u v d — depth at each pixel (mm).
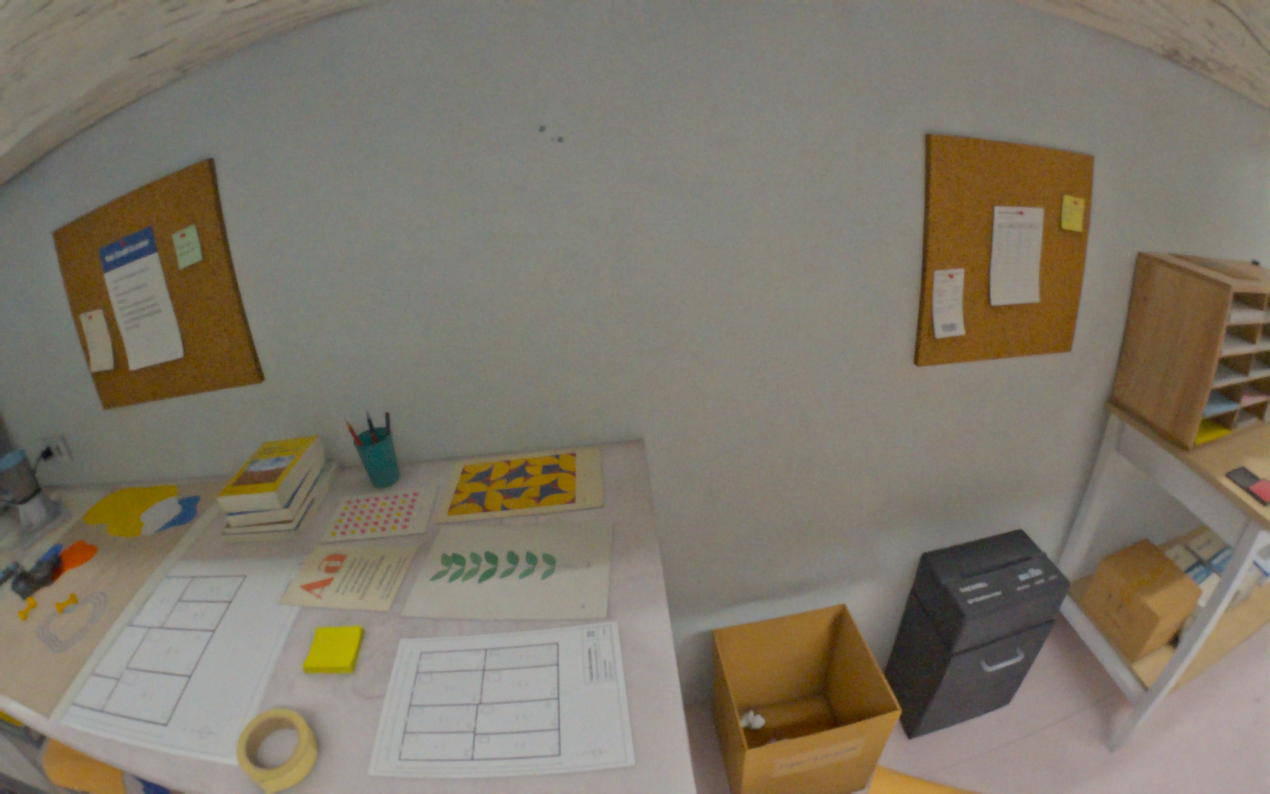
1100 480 1217
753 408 1105
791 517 1234
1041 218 947
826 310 1029
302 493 902
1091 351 1122
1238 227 991
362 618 676
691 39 803
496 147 856
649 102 846
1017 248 973
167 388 944
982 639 1084
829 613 1322
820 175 918
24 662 457
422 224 898
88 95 530
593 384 1056
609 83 827
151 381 932
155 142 742
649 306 1000
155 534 839
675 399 1083
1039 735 1172
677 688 567
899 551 1322
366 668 594
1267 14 531
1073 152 886
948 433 1178
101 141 707
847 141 893
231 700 516
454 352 1004
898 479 1219
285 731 489
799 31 803
